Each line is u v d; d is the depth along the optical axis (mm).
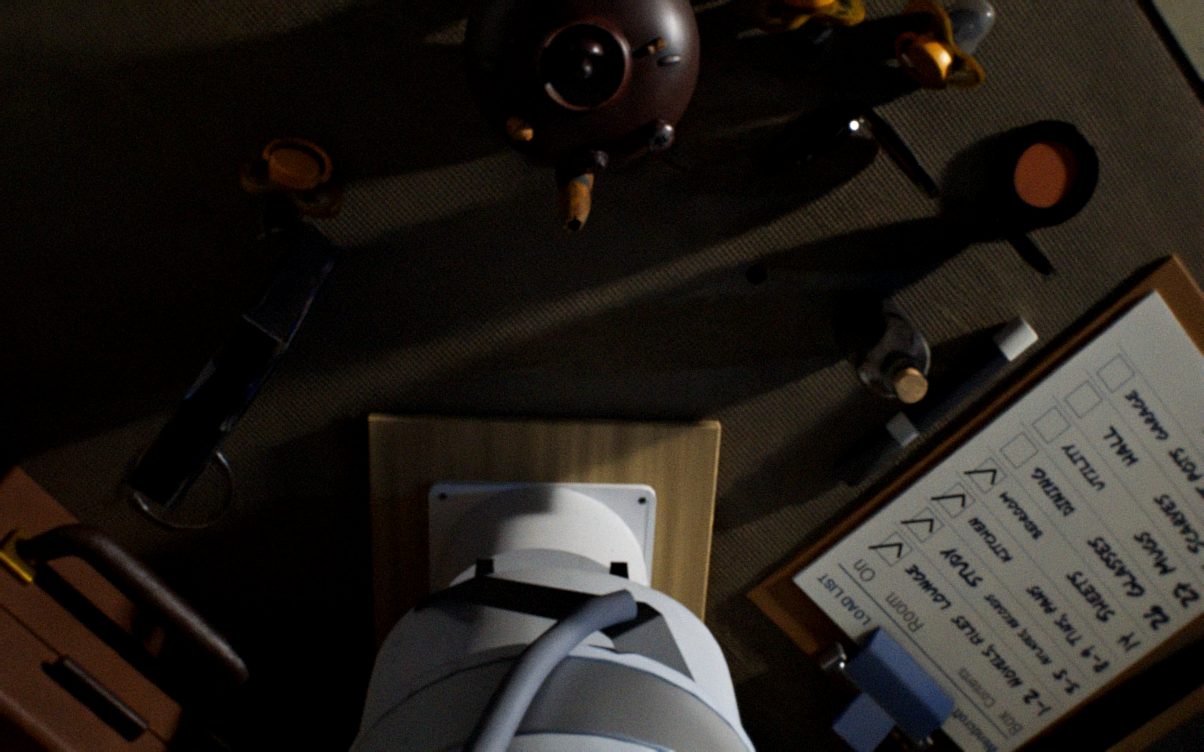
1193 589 762
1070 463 724
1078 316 696
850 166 659
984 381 693
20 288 666
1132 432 718
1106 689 792
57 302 670
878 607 756
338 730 784
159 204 652
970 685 782
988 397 713
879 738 771
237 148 642
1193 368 704
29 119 632
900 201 667
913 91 645
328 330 682
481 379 697
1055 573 752
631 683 198
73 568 685
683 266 677
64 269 663
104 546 644
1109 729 810
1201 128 657
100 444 703
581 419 704
